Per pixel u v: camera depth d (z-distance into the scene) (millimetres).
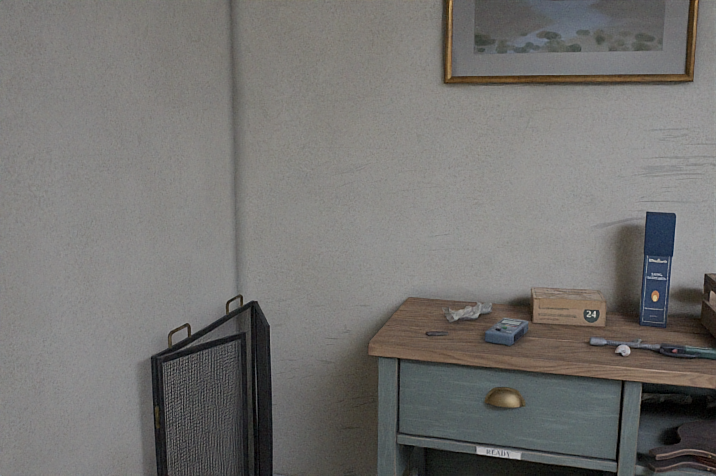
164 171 1688
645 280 1645
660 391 1768
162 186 1683
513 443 1498
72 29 1340
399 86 1877
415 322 1688
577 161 1774
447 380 1519
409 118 1883
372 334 2013
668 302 1763
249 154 2036
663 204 1730
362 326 2018
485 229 1870
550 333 1601
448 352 1478
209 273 1939
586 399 1437
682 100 1680
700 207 1706
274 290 2083
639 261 1768
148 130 1612
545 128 1784
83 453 1437
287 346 2100
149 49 1598
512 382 1478
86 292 1424
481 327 1648
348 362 2049
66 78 1331
